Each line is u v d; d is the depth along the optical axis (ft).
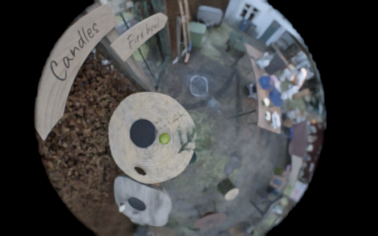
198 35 4.186
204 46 5.718
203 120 4.685
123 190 1.170
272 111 2.218
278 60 1.497
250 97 4.915
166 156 1.196
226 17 6.013
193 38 4.585
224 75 5.181
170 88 5.016
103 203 1.106
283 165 3.740
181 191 3.989
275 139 4.328
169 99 1.337
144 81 1.855
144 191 1.190
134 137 1.207
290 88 1.358
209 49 5.651
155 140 1.228
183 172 4.219
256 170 4.013
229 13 4.948
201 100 4.874
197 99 4.886
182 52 5.530
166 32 2.692
